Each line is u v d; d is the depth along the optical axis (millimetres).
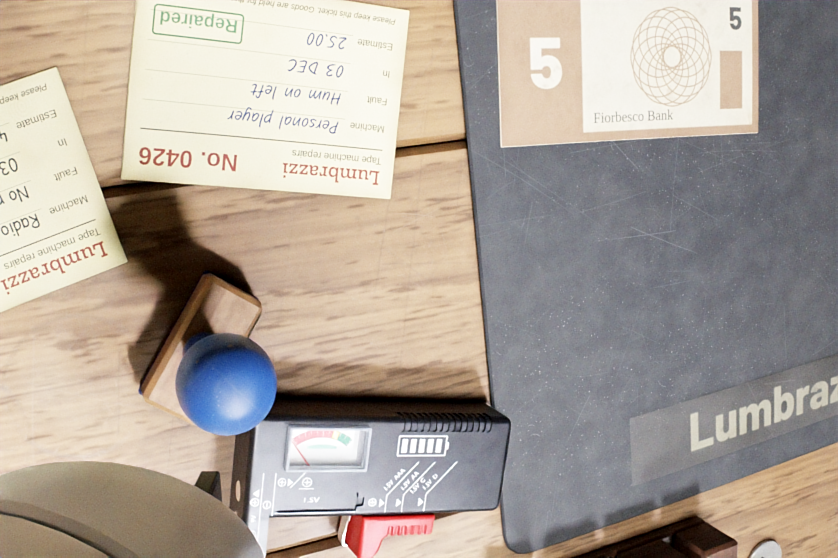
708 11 423
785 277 470
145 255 345
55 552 127
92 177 331
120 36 328
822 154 467
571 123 404
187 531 168
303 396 380
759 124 446
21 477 175
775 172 456
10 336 330
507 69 387
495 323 406
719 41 428
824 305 485
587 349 428
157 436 359
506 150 394
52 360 338
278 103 354
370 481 371
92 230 335
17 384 334
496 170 394
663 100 421
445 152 386
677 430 458
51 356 337
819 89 459
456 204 392
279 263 367
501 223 399
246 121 350
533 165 401
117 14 326
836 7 455
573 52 398
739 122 440
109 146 333
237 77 346
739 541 493
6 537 125
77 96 325
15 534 127
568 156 407
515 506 427
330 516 394
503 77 387
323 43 357
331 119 364
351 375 387
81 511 161
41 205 326
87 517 159
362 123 369
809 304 480
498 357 410
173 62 336
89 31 323
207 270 350
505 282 405
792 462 499
